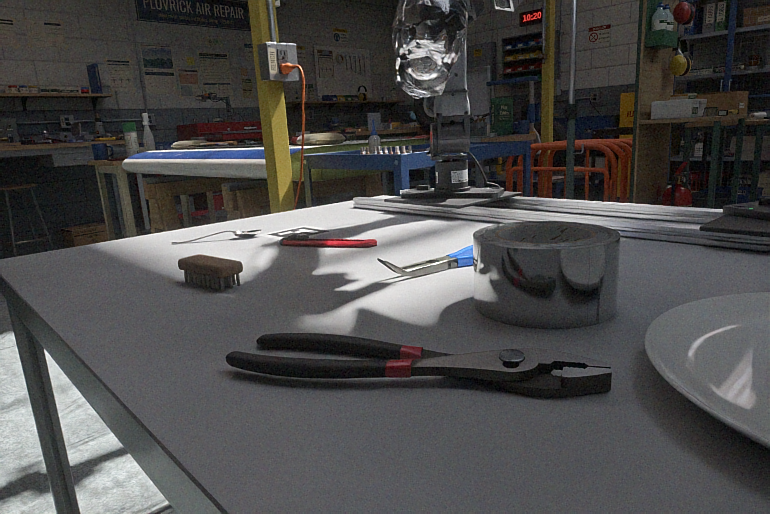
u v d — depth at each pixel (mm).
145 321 482
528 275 407
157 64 5103
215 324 464
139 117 5056
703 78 5032
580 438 269
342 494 238
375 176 2478
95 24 4698
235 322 466
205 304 522
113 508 1331
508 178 3301
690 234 652
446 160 1012
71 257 778
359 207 1109
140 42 4978
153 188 2578
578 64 5865
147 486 1409
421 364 334
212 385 350
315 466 259
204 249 782
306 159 1720
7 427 1749
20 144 3903
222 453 274
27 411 1848
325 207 1147
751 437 232
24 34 4351
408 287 540
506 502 227
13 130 4251
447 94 932
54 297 576
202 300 535
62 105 4602
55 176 4631
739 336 359
